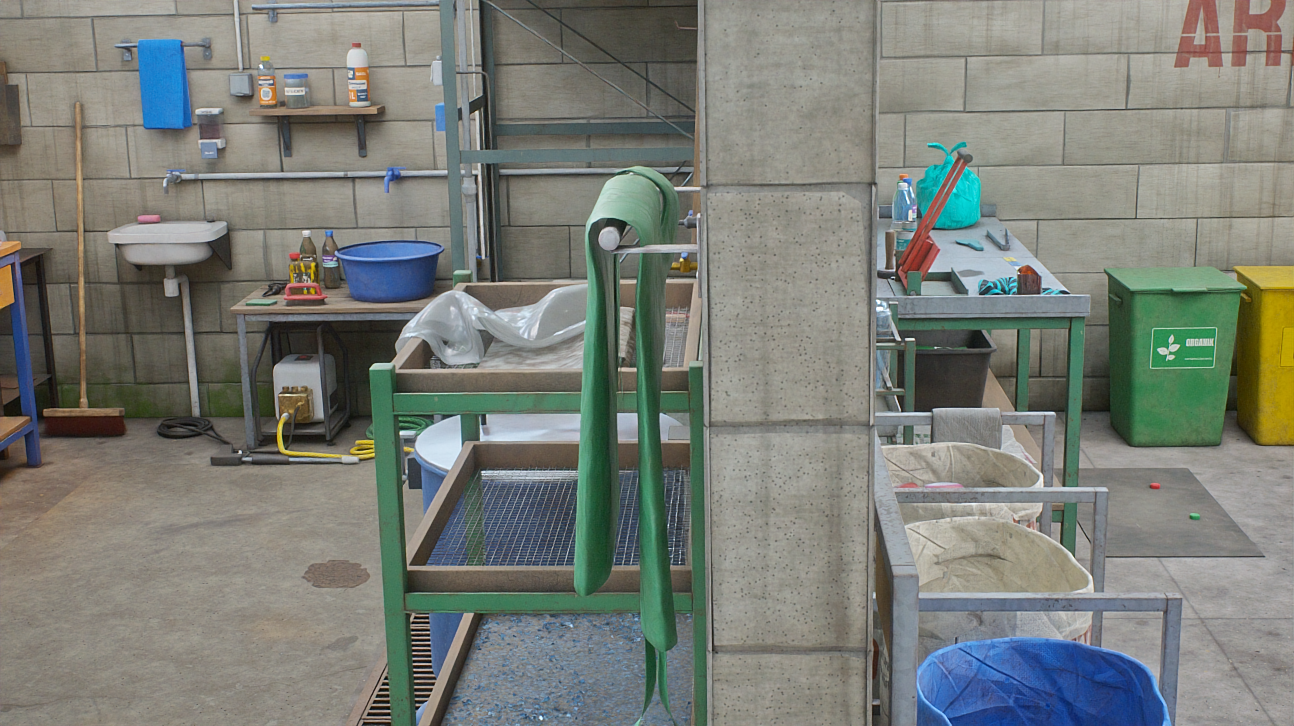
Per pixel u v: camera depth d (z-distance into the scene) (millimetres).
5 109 6582
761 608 1501
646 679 1887
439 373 2228
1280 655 4384
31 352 6882
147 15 6535
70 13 6548
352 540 5391
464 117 5677
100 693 4295
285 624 4718
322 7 6281
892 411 4468
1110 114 6438
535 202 6630
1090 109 6437
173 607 4860
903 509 3431
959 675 2696
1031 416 3825
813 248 1421
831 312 1433
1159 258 6560
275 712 4165
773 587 1495
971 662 2702
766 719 1526
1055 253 6575
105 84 6607
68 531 5534
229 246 6722
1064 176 6501
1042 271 5403
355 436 6585
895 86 6453
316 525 5542
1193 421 6190
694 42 6453
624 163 6576
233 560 5233
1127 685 2620
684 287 2805
